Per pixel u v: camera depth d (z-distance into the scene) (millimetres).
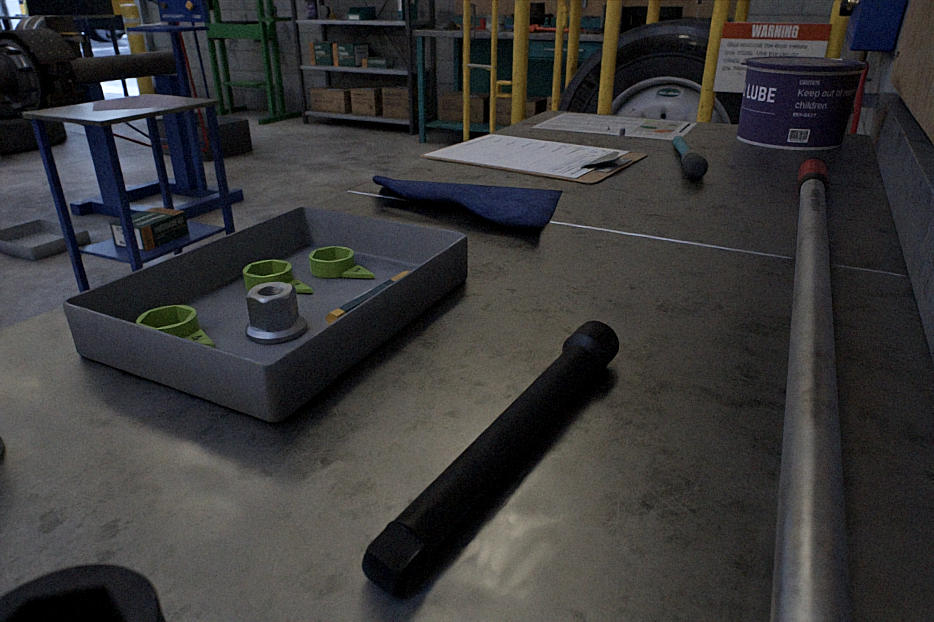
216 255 590
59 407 426
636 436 398
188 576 302
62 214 2547
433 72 6032
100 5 6843
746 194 884
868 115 1743
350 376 461
